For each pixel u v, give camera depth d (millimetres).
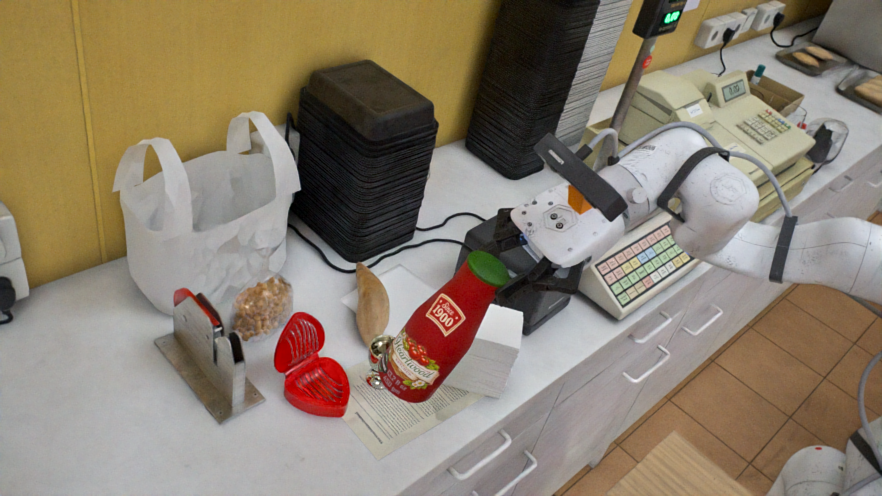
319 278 1386
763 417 2570
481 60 1749
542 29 1560
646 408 2308
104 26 1064
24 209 1144
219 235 1180
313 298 1342
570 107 1846
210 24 1183
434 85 1679
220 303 1289
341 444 1114
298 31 1316
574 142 1980
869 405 2718
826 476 1007
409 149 1345
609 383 1734
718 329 2394
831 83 2693
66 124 1111
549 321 1413
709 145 1662
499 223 882
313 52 1369
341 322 1309
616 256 1476
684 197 850
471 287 821
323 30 1355
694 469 1366
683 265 1567
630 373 1834
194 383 1142
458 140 1879
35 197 1145
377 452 1114
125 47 1105
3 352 1127
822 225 864
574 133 1938
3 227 1085
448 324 841
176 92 1212
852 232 812
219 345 1074
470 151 1842
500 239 864
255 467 1057
